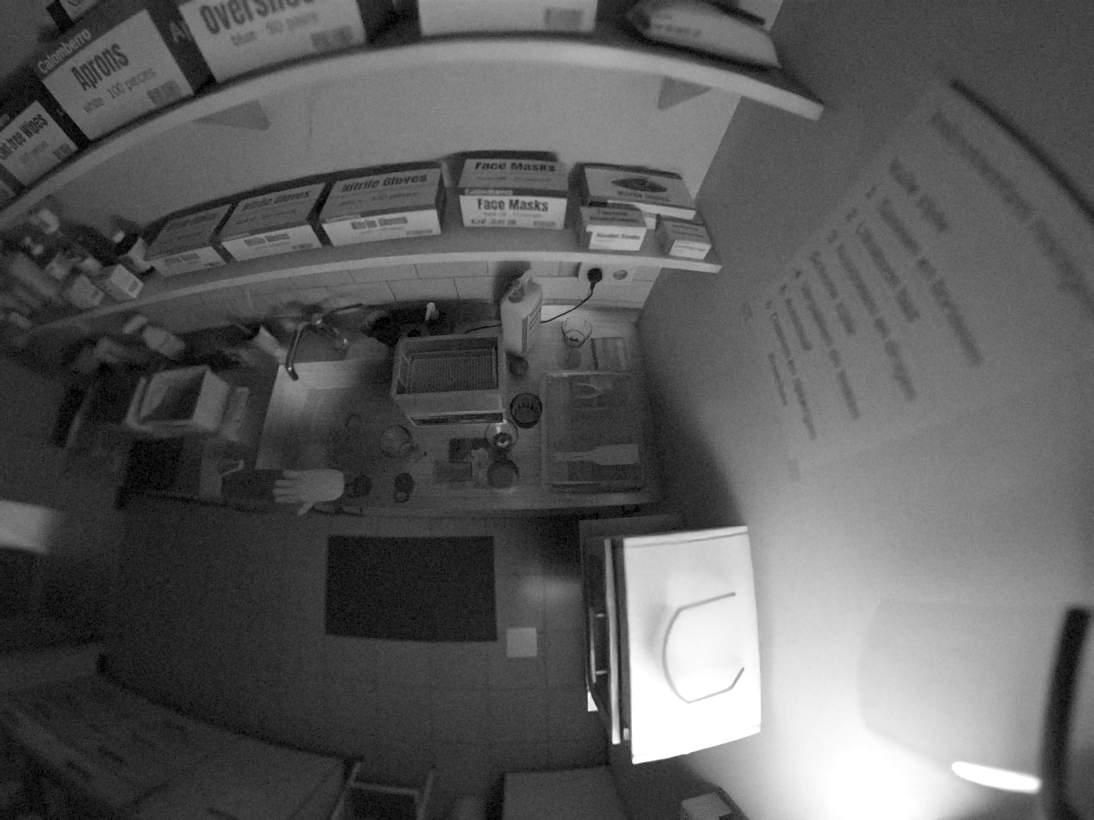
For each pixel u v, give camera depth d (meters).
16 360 0.765
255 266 0.529
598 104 0.464
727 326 0.578
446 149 0.538
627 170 0.570
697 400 0.707
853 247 0.289
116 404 0.761
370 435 1.104
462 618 1.510
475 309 1.004
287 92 0.379
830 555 0.336
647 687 0.402
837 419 0.338
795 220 0.374
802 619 0.365
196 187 0.488
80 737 0.554
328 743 1.208
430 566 1.593
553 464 0.902
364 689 1.341
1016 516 0.133
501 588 1.577
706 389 0.667
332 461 1.063
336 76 0.256
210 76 0.246
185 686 1.194
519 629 1.506
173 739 0.853
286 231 0.496
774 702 0.380
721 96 0.425
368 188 0.511
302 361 0.987
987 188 0.131
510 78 0.421
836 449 0.339
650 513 0.980
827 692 0.292
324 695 1.305
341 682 1.341
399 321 1.035
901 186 0.211
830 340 0.344
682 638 0.429
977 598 0.153
